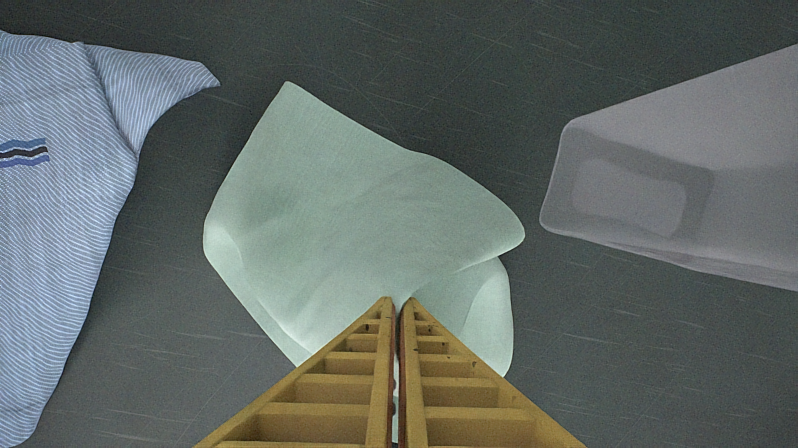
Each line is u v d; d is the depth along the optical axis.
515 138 0.246
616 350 0.266
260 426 0.076
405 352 0.103
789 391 0.288
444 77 0.238
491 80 0.242
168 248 0.224
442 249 0.160
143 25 0.214
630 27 0.251
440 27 0.235
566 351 0.261
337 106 0.231
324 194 0.232
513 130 0.246
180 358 0.229
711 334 0.275
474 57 0.239
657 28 0.254
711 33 0.259
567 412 0.265
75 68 0.192
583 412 0.266
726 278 0.274
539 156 0.249
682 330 0.272
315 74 0.228
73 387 0.222
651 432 0.275
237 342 0.233
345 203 0.230
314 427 0.077
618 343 0.266
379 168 0.233
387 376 0.090
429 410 0.078
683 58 0.258
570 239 0.256
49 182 0.200
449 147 0.241
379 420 0.074
